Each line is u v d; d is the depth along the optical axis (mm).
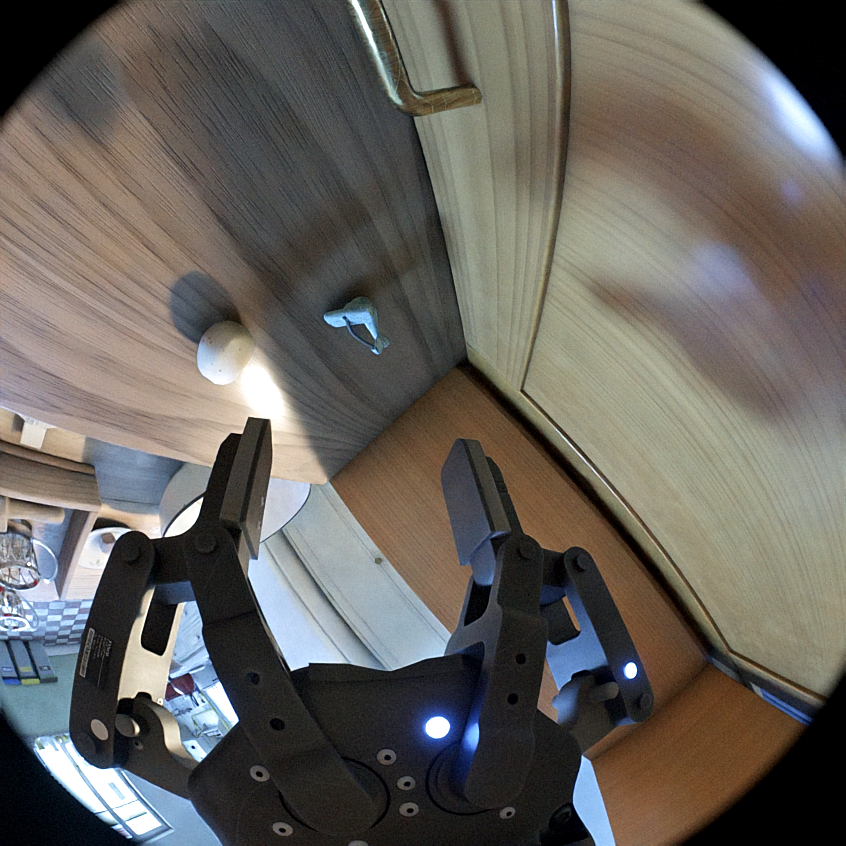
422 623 1191
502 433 321
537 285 141
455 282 221
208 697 1616
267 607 1196
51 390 73
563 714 52
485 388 377
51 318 59
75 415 90
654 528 214
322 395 226
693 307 73
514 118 68
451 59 58
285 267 130
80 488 218
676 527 174
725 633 154
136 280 82
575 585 70
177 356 120
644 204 63
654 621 225
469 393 340
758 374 59
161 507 313
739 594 116
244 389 168
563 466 333
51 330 61
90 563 310
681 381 100
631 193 64
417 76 74
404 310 216
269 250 117
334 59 62
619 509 253
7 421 127
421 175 134
